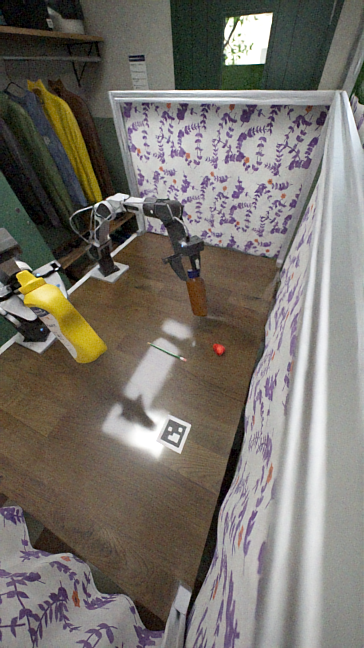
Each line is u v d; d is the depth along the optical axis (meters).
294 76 1.398
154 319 0.882
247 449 0.484
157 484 0.532
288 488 0.058
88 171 1.631
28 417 0.643
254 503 0.265
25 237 1.384
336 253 0.097
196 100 0.771
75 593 0.375
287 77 1.413
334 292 0.081
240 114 0.787
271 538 0.056
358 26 1.229
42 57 1.341
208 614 0.314
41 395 0.685
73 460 0.569
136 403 0.662
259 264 1.107
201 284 0.692
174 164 1.007
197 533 0.474
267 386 0.401
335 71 1.324
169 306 0.928
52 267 0.422
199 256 0.711
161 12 1.429
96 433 0.610
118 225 2.382
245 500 0.315
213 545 1.088
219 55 1.461
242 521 0.275
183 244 0.595
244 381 0.700
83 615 0.350
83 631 0.312
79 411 0.650
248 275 1.052
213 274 1.063
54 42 1.572
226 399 0.663
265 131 0.792
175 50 1.527
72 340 0.370
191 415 0.635
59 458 0.573
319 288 0.089
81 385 0.704
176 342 0.805
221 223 1.121
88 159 1.594
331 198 0.137
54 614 0.318
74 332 0.370
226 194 1.007
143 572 0.440
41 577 0.354
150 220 1.295
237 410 0.642
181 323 0.864
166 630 0.336
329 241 0.104
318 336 0.071
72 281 2.146
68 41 1.546
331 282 0.085
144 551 0.459
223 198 1.024
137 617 0.398
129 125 0.965
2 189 1.202
